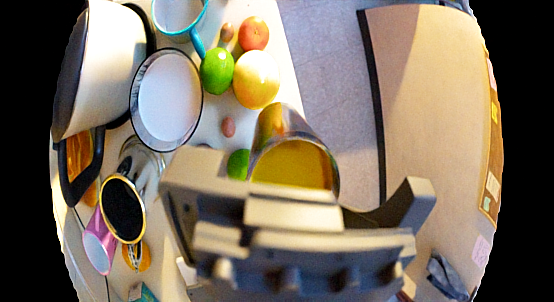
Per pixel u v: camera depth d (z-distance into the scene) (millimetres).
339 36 1372
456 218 947
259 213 58
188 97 211
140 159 256
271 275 61
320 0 1255
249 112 364
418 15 839
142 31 224
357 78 1510
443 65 803
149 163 275
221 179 62
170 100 204
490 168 520
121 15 152
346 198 1753
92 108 131
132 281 345
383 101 1500
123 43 163
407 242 62
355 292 58
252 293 57
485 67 393
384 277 61
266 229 57
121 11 154
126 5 212
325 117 1485
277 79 301
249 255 55
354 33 1409
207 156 69
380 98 1519
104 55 123
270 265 57
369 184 1830
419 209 73
